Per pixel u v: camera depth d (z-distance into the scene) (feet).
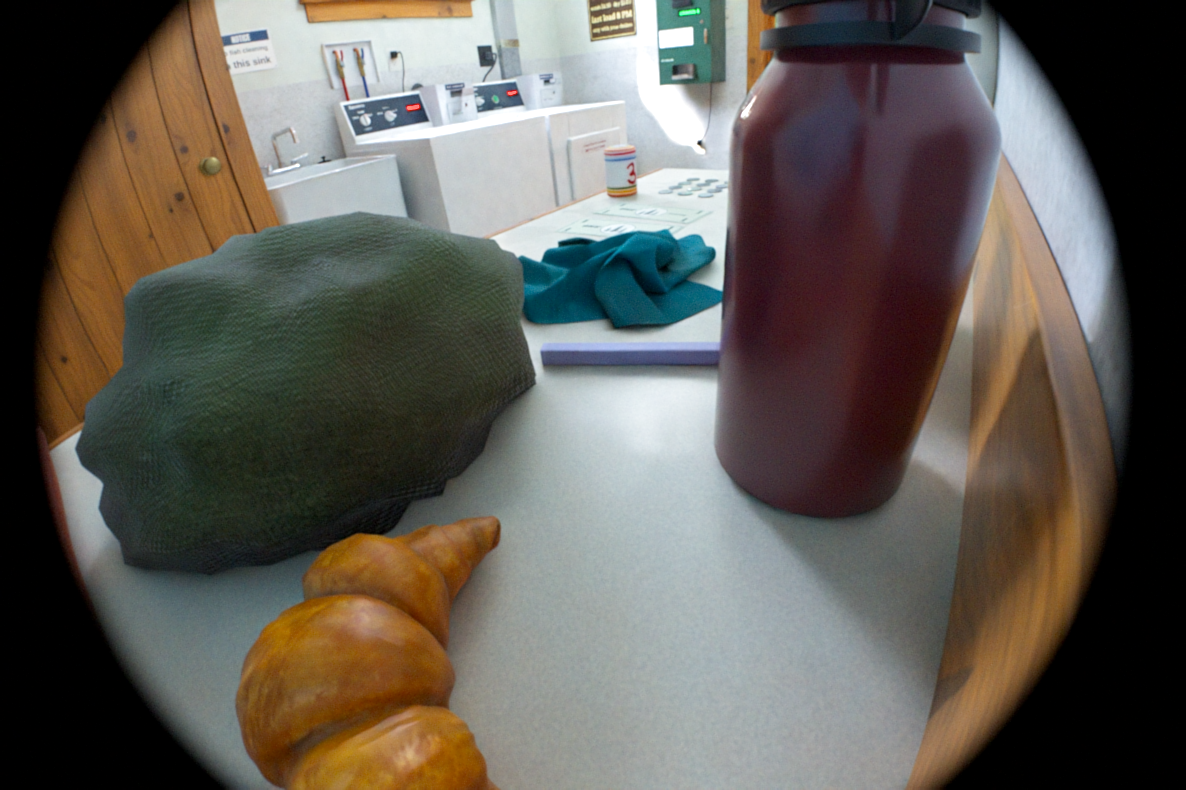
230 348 0.654
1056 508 0.299
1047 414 0.381
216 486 0.576
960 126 0.377
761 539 0.636
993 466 0.526
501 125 6.626
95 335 3.794
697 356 1.008
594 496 0.734
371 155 6.678
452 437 0.706
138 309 0.714
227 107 4.212
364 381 0.645
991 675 0.300
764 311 0.544
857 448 0.567
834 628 0.517
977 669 0.337
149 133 3.727
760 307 0.547
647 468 0.774
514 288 0.892
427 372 0.707
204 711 0.476
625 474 0.767
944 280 0.454
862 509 0.628
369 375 0.655
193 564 0.601
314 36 6.278
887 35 0.368
